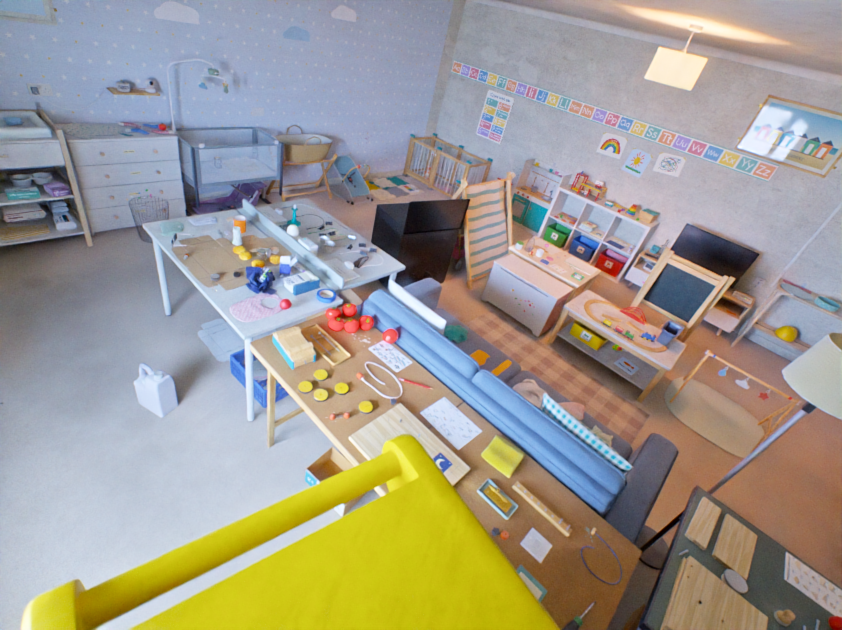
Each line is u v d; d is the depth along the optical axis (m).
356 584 0.810
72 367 2.592
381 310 2.381
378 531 0.900
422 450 1.092
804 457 3.322
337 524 0.895
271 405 2.219
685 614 1.426
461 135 6.483
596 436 1.845
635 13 3.015
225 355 2.915
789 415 3.727
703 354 4.255
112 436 2.293
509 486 1.703
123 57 3.510
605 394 3.432
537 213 5.713
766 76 3.989
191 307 3.246
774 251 4.342
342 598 0.787
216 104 4.223
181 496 2.117
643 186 4.985
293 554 0.831
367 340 2.240
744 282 4.597
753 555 1.704
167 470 2.207
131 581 0.769
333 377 1.979
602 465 1.749
